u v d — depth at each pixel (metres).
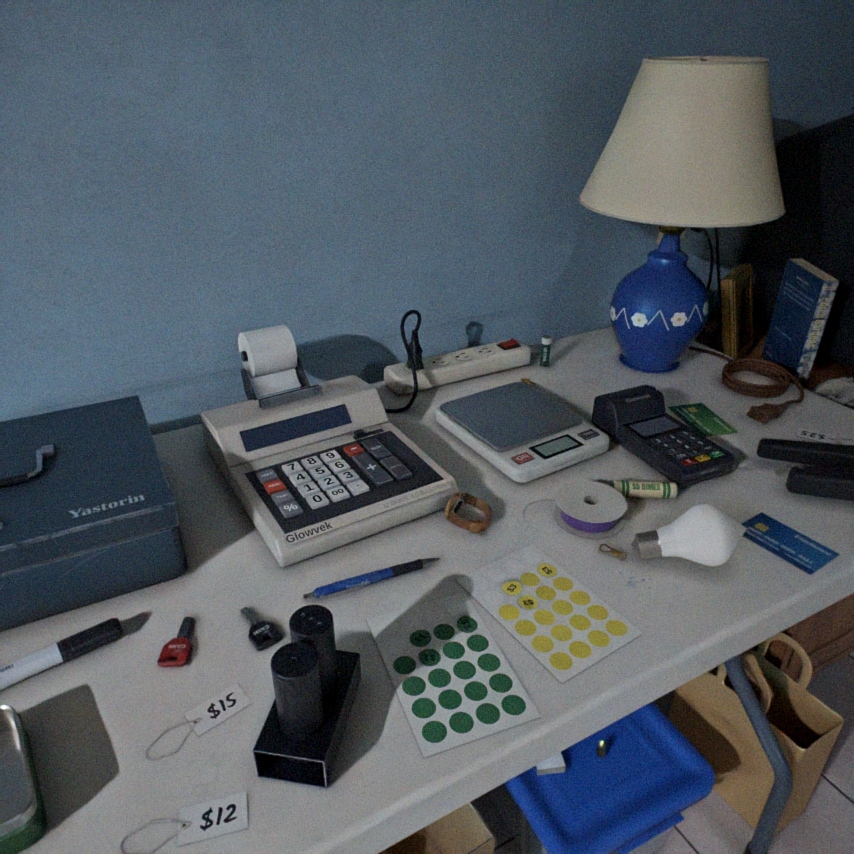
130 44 0.754
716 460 0.817
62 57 0.731
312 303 0.989
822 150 1.138
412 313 0.983
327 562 0.700
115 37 0.745
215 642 0.610
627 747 1.119
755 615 0.639
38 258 0.800
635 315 1.023
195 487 0.814
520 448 0.848
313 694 0.479
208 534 0.738
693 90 0.852
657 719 1.158
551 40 0.990
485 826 0.974
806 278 1.087
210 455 0.874
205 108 0.815
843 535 0.737
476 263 1.095
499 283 1.134
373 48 0.877
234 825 0.471
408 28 0.887
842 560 0.703
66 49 0.730
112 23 0.739
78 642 0.590
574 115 1.063
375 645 0.606
